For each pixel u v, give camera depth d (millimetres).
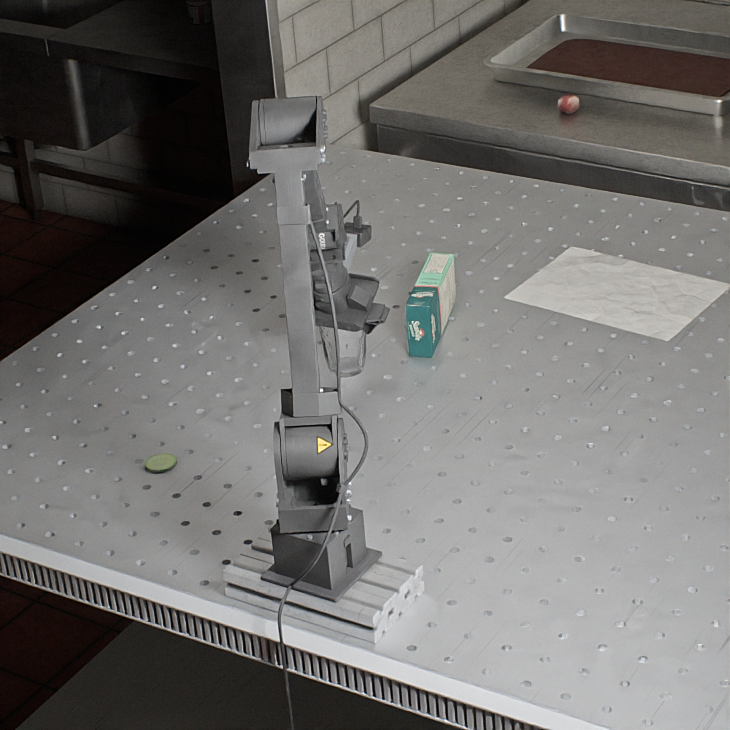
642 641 2273
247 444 2733
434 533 2503
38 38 4305
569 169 3509
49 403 2881
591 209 3325
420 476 2625
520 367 2865
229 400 2847
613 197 3361
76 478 2689
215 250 3300
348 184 3499
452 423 2740
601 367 2846
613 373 2828
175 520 2577
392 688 2266
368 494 2596
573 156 3479
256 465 2682
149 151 5277
